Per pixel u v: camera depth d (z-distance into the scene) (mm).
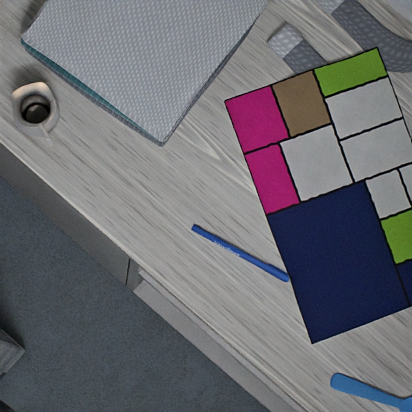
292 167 1656
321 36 1691
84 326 2507
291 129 1665
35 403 2477
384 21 1696
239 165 1657
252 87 1677
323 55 1686
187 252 1634
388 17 1697
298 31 1692
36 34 1615
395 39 1678
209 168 1656
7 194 2558
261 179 1652
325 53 1686
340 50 1687
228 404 2478
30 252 2535
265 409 2476
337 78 1666
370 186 1651
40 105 1666
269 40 1678
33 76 1679
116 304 2516
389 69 1672
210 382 2486
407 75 1681
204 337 2387
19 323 2508
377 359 1608
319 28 1693
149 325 2508
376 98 1660
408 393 1599
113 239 1637
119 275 2317
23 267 2529
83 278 2526
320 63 1670
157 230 1640
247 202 1647
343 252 1634
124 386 2484
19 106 1617
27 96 1623
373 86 1665
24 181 2156
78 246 2538
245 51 1686
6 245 2538
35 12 1696
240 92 1676
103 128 1666
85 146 1661
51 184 1651
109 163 1657
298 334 1614
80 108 1671
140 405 2477
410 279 1627
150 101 1598
